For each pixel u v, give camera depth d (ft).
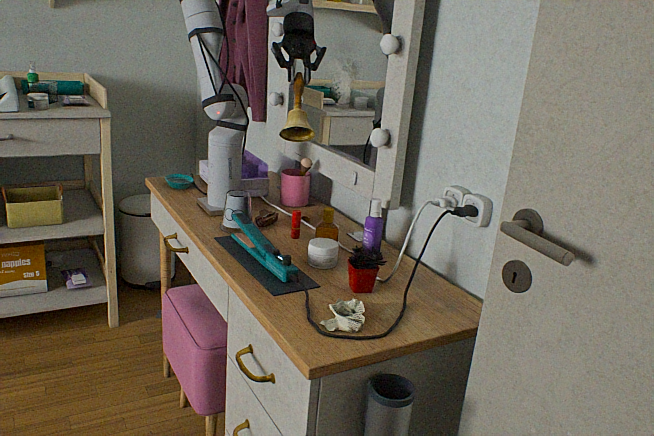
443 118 4.181
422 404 3.624
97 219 7.565
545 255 2.550
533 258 2.817
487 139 3.820
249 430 4.025
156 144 9.191
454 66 4.029
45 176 8.516
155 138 9.151
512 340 2.985
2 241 6.697
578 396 2.669
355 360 3.141
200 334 5.090
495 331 3.081
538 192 2.752
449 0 4.009
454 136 4.097
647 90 2.249
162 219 5.719
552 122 2.643
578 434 2.688
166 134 9.218
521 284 2.860
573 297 2.642
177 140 9.340
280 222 5.079
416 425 3.665
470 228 4.040
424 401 3.624
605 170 2.441
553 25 2.583
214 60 4.748
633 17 2.264
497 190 3.784
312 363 3.039
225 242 4.504
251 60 6.748
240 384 4.100
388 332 3.387
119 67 8.535
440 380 3.634
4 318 7.711
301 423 3.240
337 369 3.096
